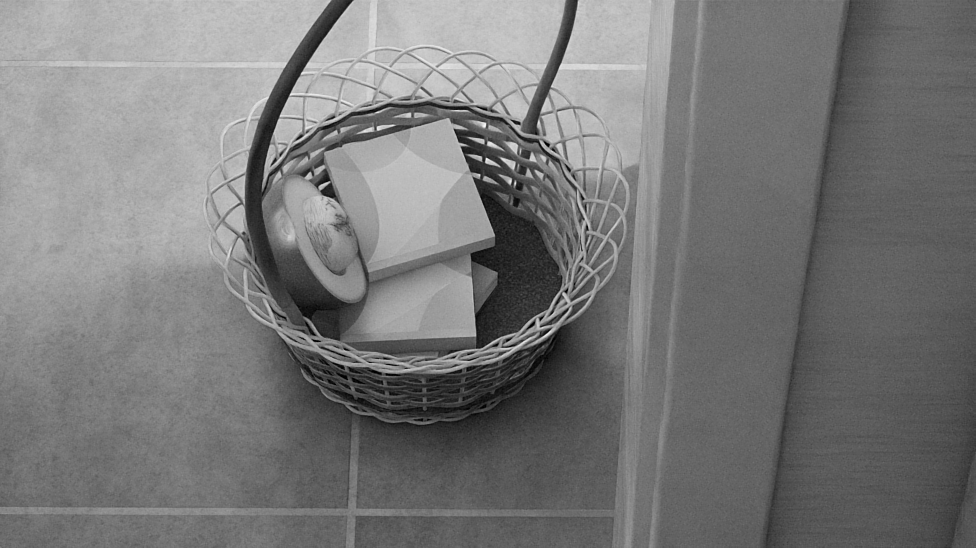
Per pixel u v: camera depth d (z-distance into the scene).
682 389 1.345
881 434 1.402
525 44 2.252
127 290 2.090
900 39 1.164
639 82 2.227
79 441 2.004
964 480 1.436
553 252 2.077
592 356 2.055
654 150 1.281
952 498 1.450
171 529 1.957
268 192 1.968
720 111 1.179
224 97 2.213
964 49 1.169
